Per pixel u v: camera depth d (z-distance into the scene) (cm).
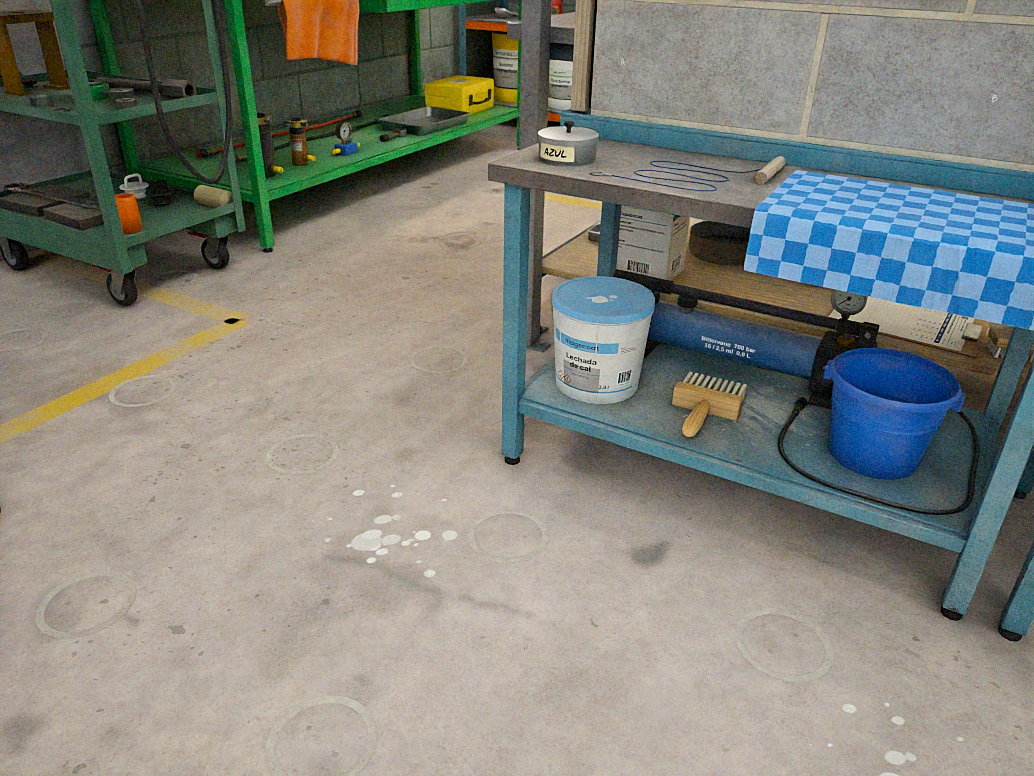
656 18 139.4
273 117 344.7
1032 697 117.8
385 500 155.3
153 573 136.8
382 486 159.2
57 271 252.9
